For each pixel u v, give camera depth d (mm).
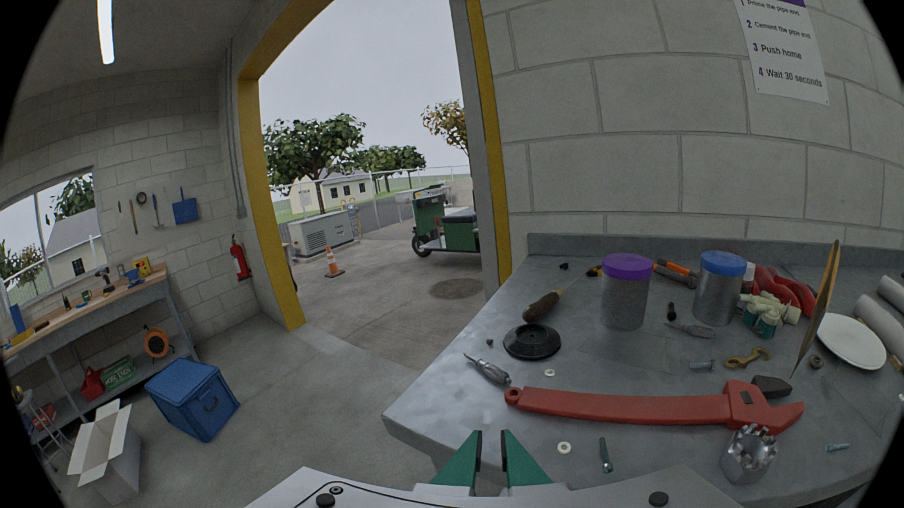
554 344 336
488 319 444
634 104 505
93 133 751
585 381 270
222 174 2141
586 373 282
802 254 326
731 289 261
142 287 1110
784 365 160
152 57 997
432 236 3781
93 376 660
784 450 81
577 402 232
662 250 557
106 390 706
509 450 107
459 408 264
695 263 500
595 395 234
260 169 1870
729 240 452
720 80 365
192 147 1784
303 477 61
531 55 585
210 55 1534
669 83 440
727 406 154
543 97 612
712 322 287
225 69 1635
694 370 229
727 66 340
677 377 230
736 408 144
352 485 62
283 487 52
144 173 1357
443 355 363
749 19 245
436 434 232
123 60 730
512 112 666
